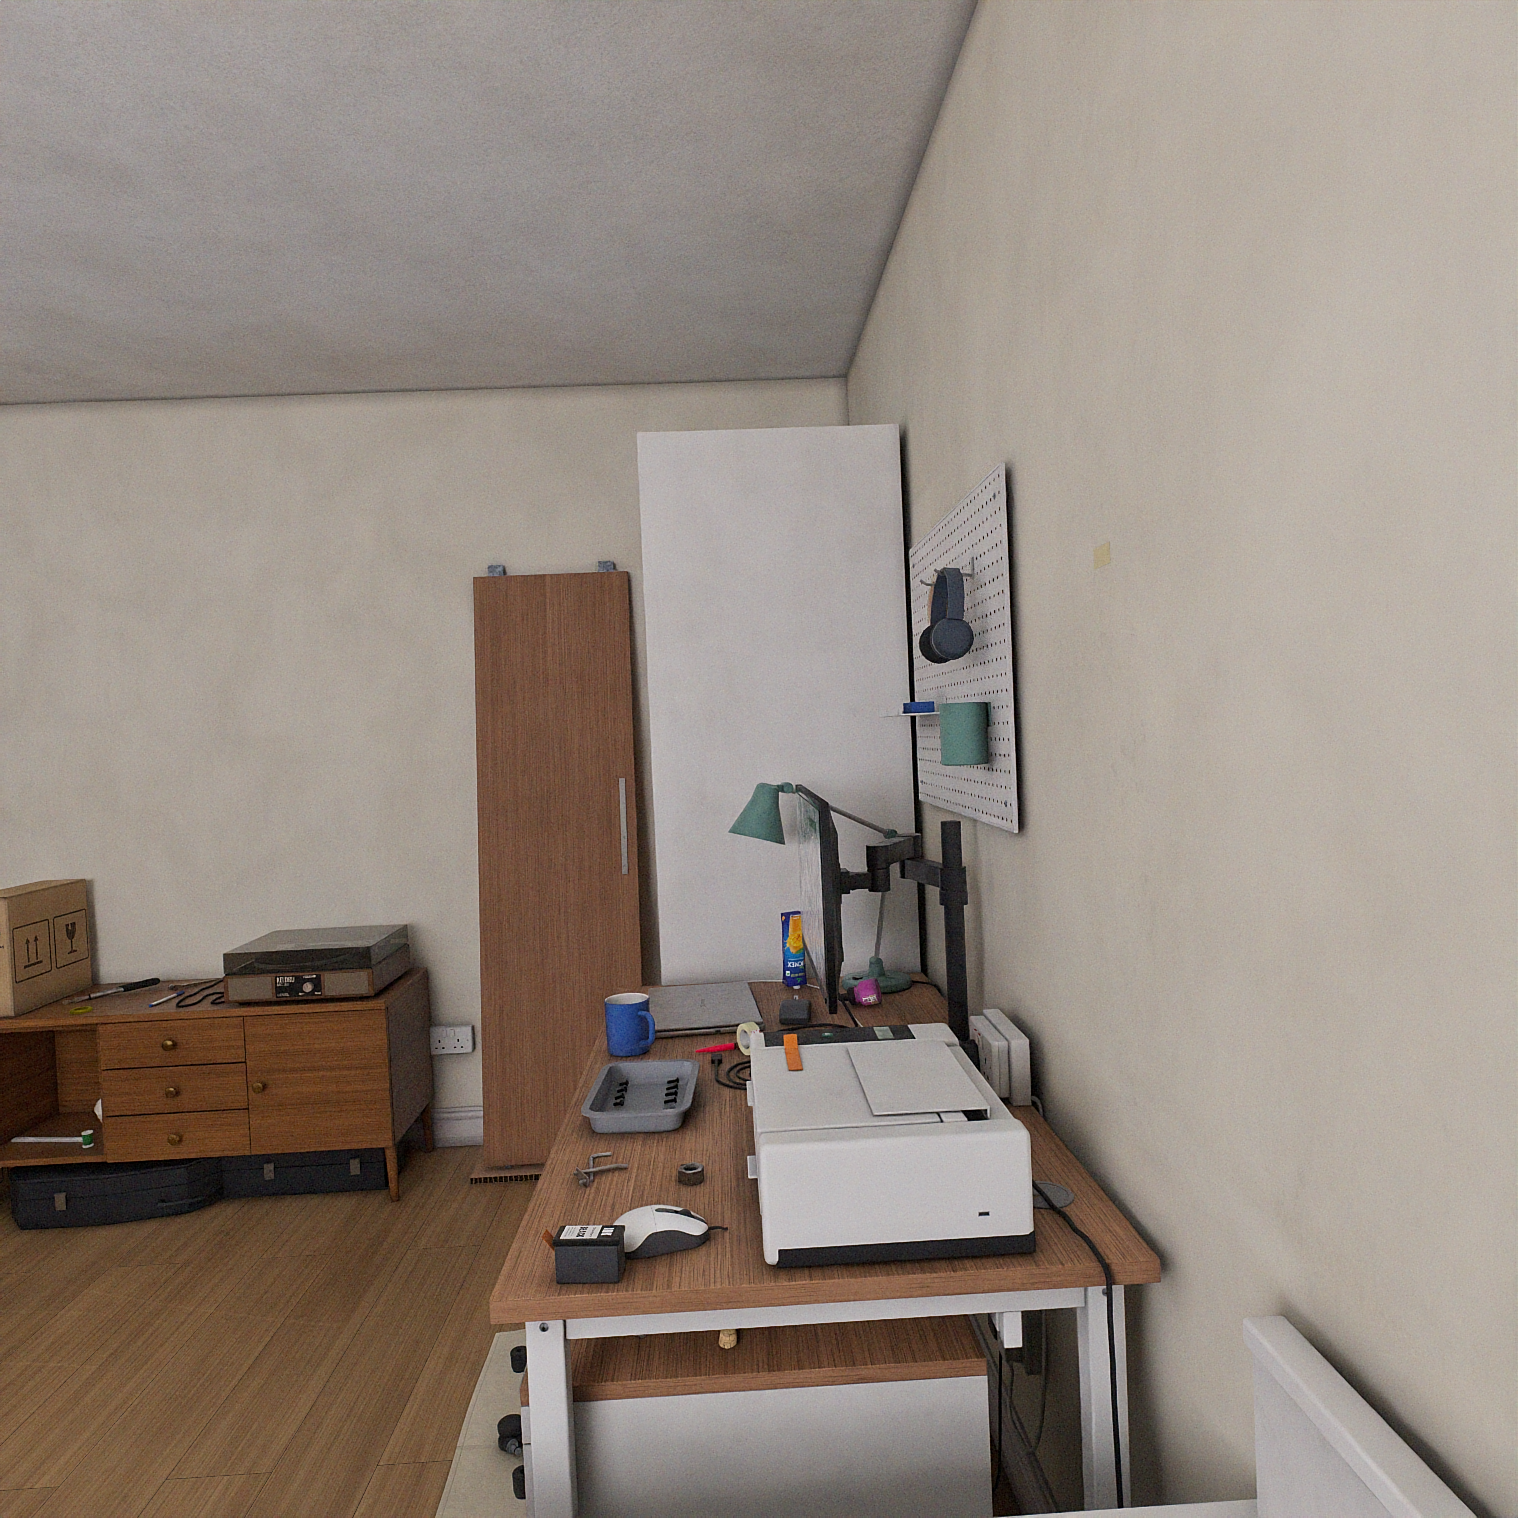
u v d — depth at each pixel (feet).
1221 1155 3.219
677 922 7.817
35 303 8.439
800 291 8.852
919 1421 3.800
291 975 9.643
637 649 11.084
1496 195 1.936
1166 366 3.358
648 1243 3.721
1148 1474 3.934
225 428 10.878
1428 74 2.102
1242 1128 3.077
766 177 7.001
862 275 8.591
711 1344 3.963
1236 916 3.056
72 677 10.886
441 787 11.048
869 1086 4.080
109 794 10.928
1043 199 4.486
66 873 10.933
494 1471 6.107
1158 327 3.405
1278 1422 2.670
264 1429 6.588
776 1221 3.581
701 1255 3.728
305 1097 9.643
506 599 10.874
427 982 10.995
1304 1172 2.748
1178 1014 3.486
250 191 6.895
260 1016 9.610
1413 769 2.242
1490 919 2.034
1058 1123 4.854
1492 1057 2.045
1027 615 4.986
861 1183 3.588
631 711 10.780
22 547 10.836
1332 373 2.469
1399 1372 2.383
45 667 10.874
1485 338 1.980
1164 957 3.579
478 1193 9.898
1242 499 2.914
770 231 7.762
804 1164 3.579
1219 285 2.990
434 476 10.966
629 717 10.773
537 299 8.782
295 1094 9.639
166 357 9.705
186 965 11.000
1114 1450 3.548
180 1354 7.453
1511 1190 2.010
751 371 10.773
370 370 10.269
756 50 5.688
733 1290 3.515
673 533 7.745
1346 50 2.362
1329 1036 2.604
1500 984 2.015
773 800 7.038
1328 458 2.500
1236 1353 3.178
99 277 8.032
